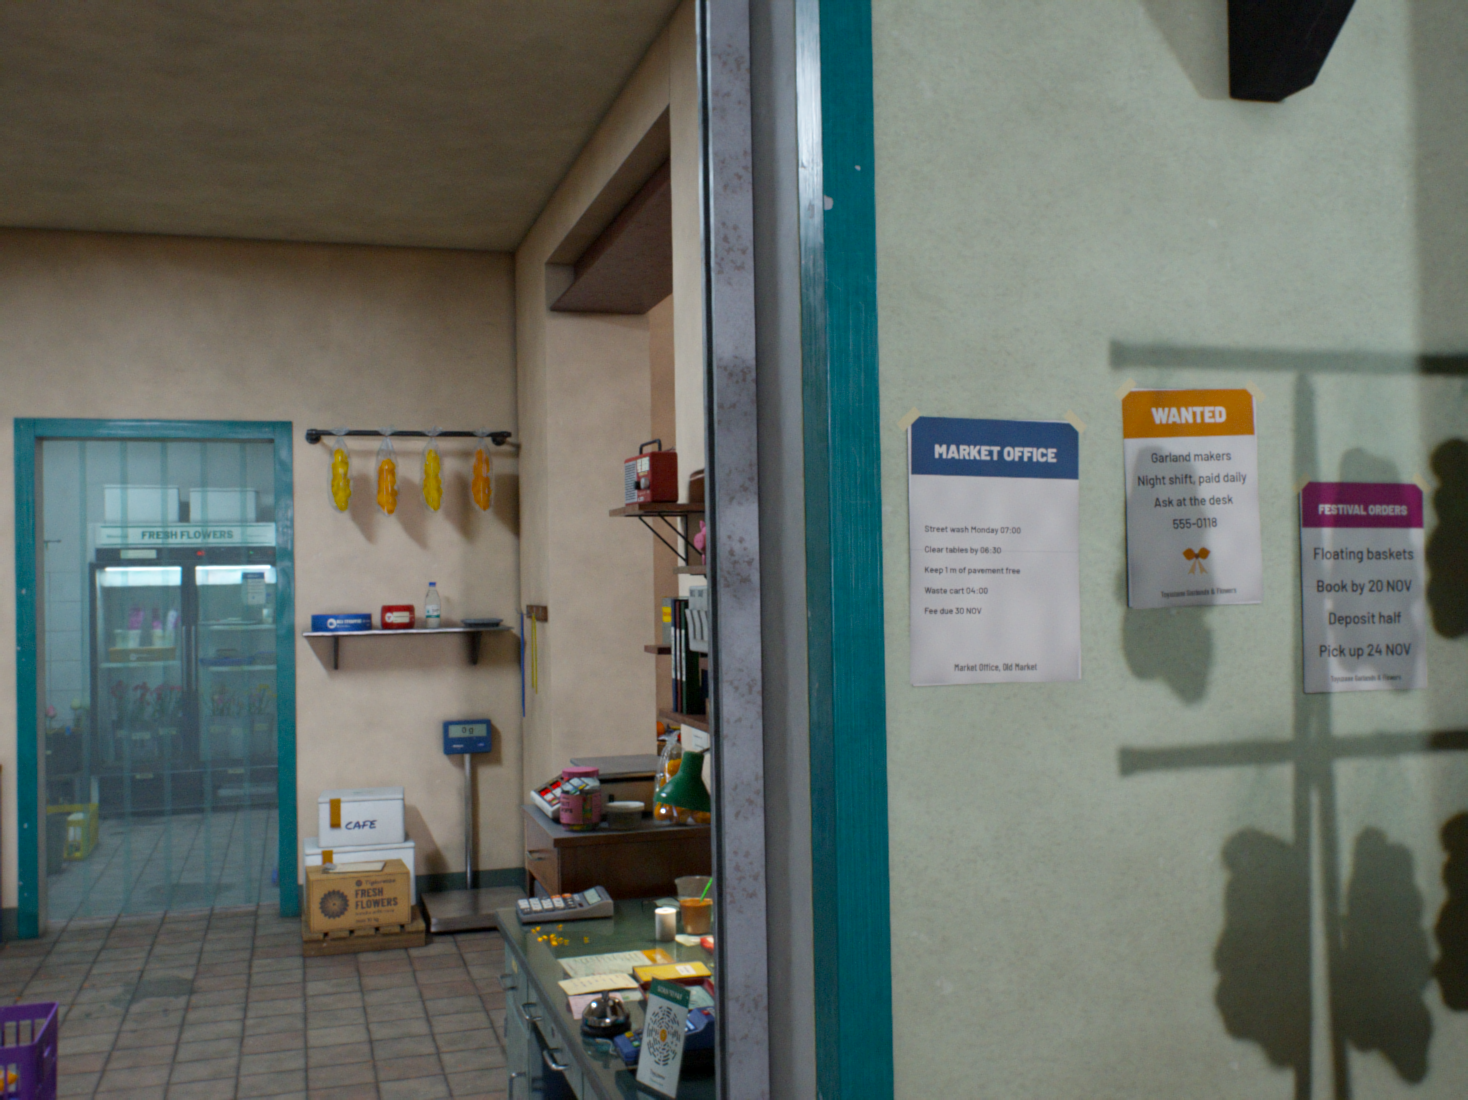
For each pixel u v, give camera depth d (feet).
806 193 5.024
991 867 5.265
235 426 20.996
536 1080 9.401
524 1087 9.615
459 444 21.956
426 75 14.421
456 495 21.925
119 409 20.561
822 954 4.965
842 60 4.901
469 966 18.167
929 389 5.237
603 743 19.771
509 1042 10.281
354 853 20.138
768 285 5.416
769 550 5.443
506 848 22.022
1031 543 5.334
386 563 21.597
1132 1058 5.417
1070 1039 5.343
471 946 19.154
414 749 21.654
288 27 13.115
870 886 4.861
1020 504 5.325
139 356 20.655
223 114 15.510
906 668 5.185
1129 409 5.469
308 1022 15.990
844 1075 4.818
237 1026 15.898
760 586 5.554
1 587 20.063
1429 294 5.903
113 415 20.536
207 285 20.947
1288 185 5.714
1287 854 5.640
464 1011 16.281
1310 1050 5.649
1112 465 5.452
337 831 20.211
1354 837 5.733
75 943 19.742
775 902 5.428
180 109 15.324
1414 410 5.868
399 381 21.715
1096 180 5.460
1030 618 5.326
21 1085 10.549
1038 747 5.333
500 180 18.262
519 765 22.110
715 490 5.661
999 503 5.300
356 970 18.085
